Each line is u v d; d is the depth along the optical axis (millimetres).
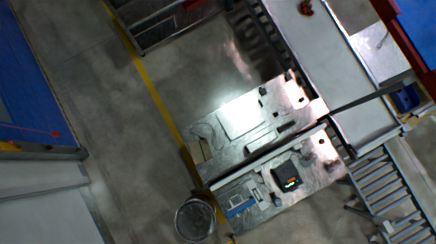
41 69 3780
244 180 2899
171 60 3871
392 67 3030
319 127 2831
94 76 3849
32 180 2585
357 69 2925
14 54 3316
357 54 2911
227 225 3633
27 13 3949
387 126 2860
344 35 2935
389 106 2852
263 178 2906
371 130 2856
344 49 2948
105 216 3649
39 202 2606
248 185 2732
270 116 2976
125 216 3648
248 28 3917
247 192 2725
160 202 3666
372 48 3053
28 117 2919
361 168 3223
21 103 2930
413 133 3754
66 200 3036
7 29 3476
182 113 3791
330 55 2942
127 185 3691
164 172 3708
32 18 3941
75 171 3436
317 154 2931
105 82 3840
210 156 2929
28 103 3062
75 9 3954
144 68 3860
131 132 3766
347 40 2929
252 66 3859
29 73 3428
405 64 3033
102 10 3951
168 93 3821
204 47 3889
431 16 1623
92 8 3955
